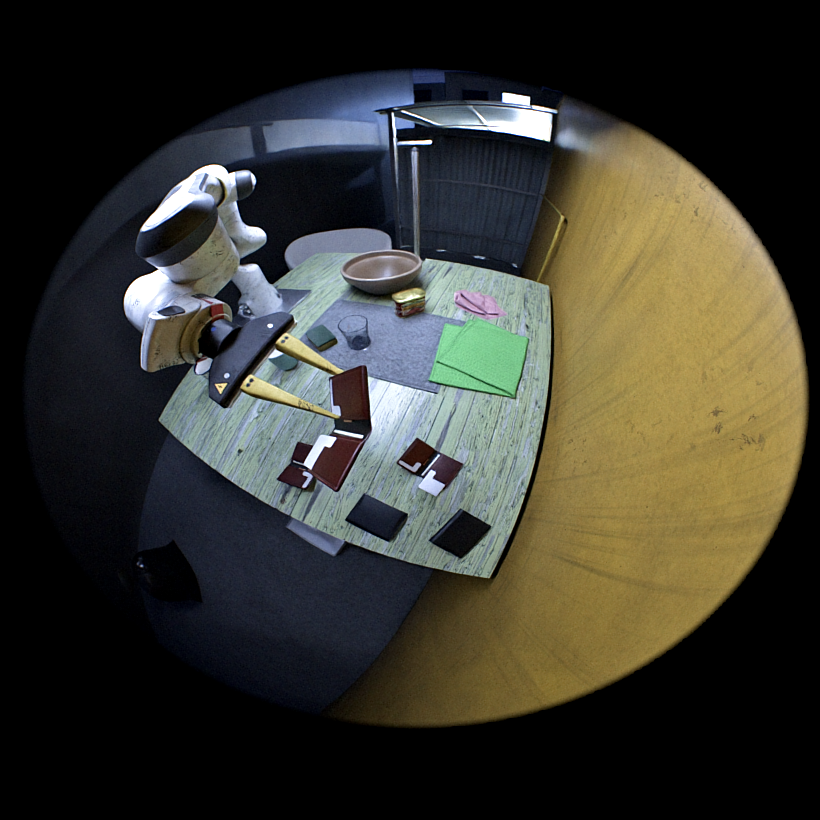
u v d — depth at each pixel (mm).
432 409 586
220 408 594
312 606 862
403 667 322
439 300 791
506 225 1953
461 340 671
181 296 152
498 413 577
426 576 1013
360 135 1226
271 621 729
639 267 263
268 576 949
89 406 557
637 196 167
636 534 158
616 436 298
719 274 73
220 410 590
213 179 107
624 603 89
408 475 508
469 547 411
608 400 354
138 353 962
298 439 550
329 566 1033
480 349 657
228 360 189
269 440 547
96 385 613
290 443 544
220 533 1066
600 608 113
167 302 143
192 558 902
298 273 947
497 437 547
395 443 545
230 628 571
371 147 1602
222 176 129
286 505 467
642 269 255
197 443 535
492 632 241
